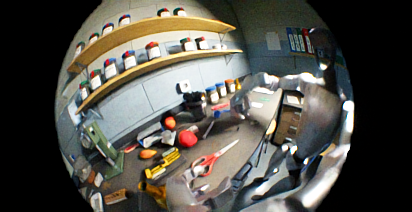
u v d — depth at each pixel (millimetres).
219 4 605
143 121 553
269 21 548
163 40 483
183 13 345
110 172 202
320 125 88
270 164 442
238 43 998
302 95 659
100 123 317
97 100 271
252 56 1155
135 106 496
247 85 303
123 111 442
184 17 343
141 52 420
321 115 86
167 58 389
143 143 423
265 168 772
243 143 308
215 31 695
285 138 788
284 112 719
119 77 262
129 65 311
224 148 307
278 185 232
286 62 754
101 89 206
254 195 522
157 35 439
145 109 549
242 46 1069
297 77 211
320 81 87
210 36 711
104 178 156
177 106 686
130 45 346
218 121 484
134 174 243
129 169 265
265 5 361
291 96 734
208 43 722
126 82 417
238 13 776
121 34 204
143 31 316
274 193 224
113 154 297
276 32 596
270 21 536
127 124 474
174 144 399
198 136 416
